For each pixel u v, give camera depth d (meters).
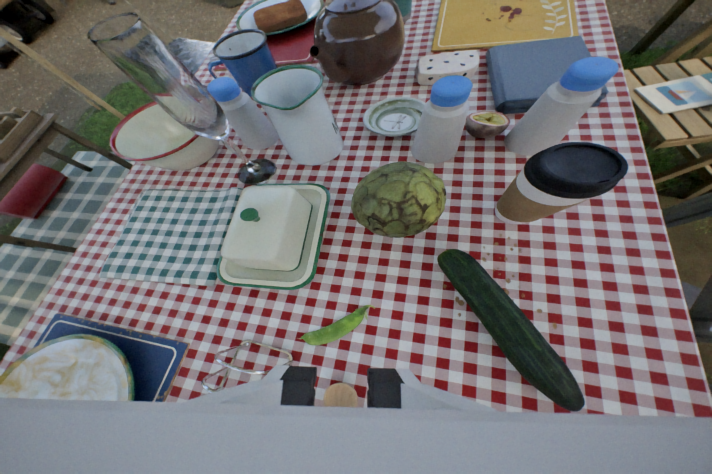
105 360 0.282
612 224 0.261
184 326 0.295
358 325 0.263
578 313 0.234
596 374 0.214
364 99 0.401
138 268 0.335
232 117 0.332
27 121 1.041
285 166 0.371
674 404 0.199
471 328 0.244
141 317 0.309
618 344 0.220
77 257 0.367
